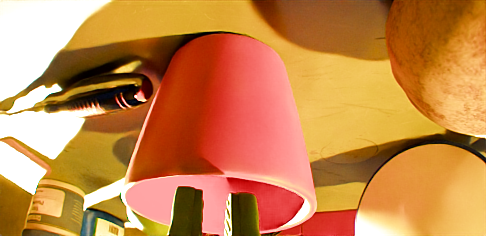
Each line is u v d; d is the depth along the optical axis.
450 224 0.295
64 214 0.470
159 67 0.274
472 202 0.292
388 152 0.371
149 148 0.198
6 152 0.414
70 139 0.379
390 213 0.332
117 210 0.579
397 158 0.350
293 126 0.216
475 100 0.148
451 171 0.310
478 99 0.147
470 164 0.306
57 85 0.297
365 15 0.222
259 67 0.225
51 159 0.427
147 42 0.251
